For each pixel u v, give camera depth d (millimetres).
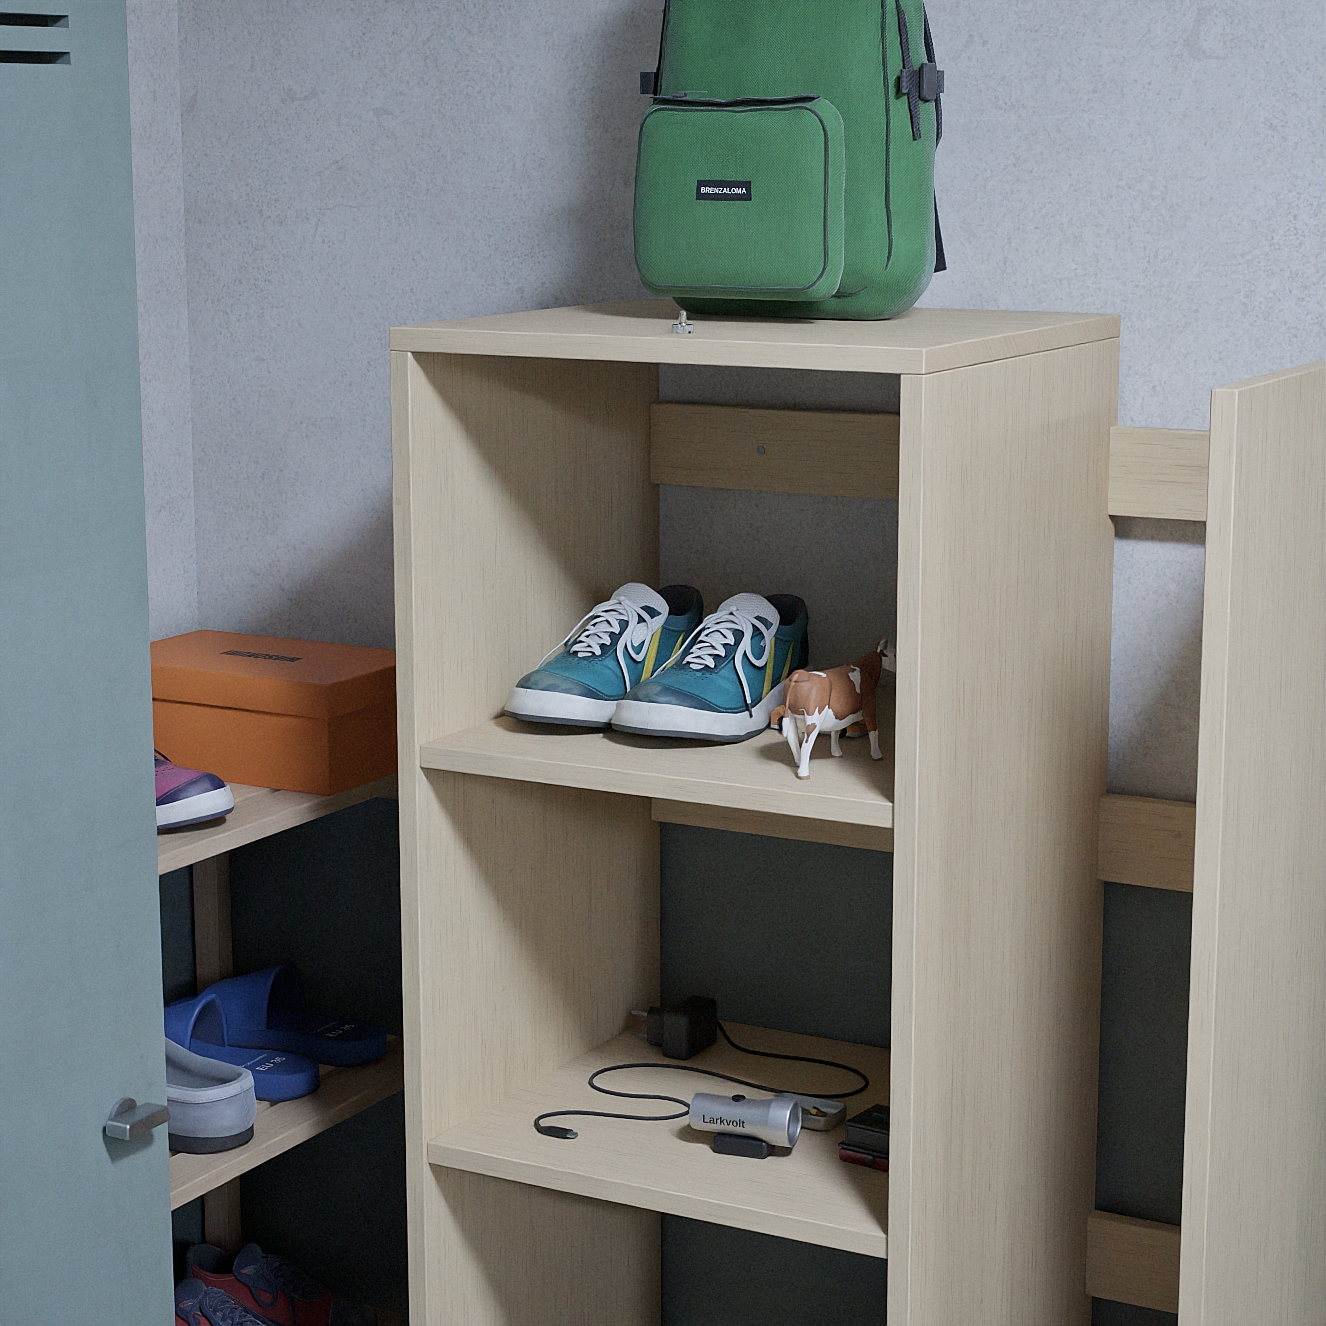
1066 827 2210
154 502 2658
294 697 2399
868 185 2092
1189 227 2187
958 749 2000
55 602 1919
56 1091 1966
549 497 2281
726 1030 2475
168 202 2636
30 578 1894
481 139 2485
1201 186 2177
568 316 2195
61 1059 1968
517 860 2289
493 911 2263
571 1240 2426
